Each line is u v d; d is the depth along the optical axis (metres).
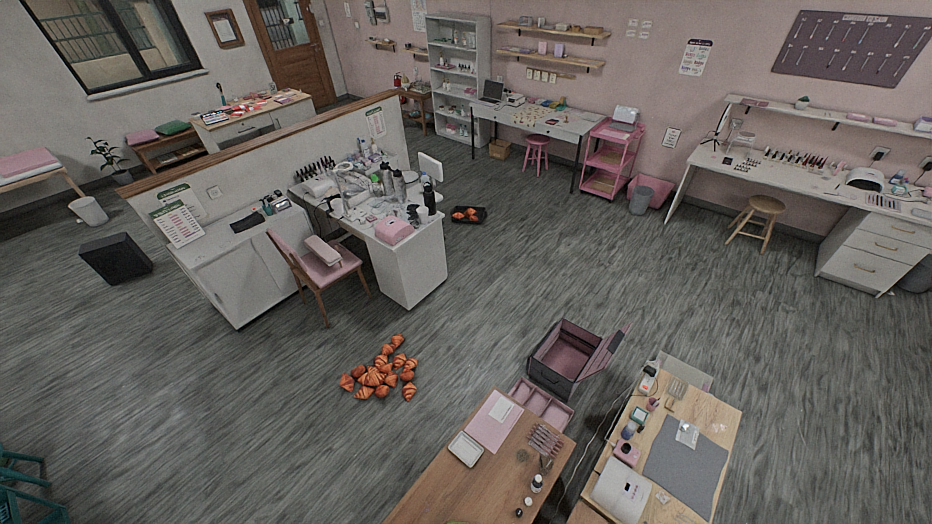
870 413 2.363
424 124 5.632
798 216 3.562
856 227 2.890
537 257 3.578
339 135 3.428
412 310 3.133
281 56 5.977
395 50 5.730
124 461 2.298
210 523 2.039
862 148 3.020
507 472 1.773
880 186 2.913
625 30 3.625
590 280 3.324
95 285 3.495
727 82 3.342
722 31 3.172
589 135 3.898
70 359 2.879
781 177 3.092
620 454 1.777
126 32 4.557
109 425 2.474
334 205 2.821
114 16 4.426
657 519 1.614
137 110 4.894
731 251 3.548
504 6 4.260
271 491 2.146
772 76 3.127
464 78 5.171
